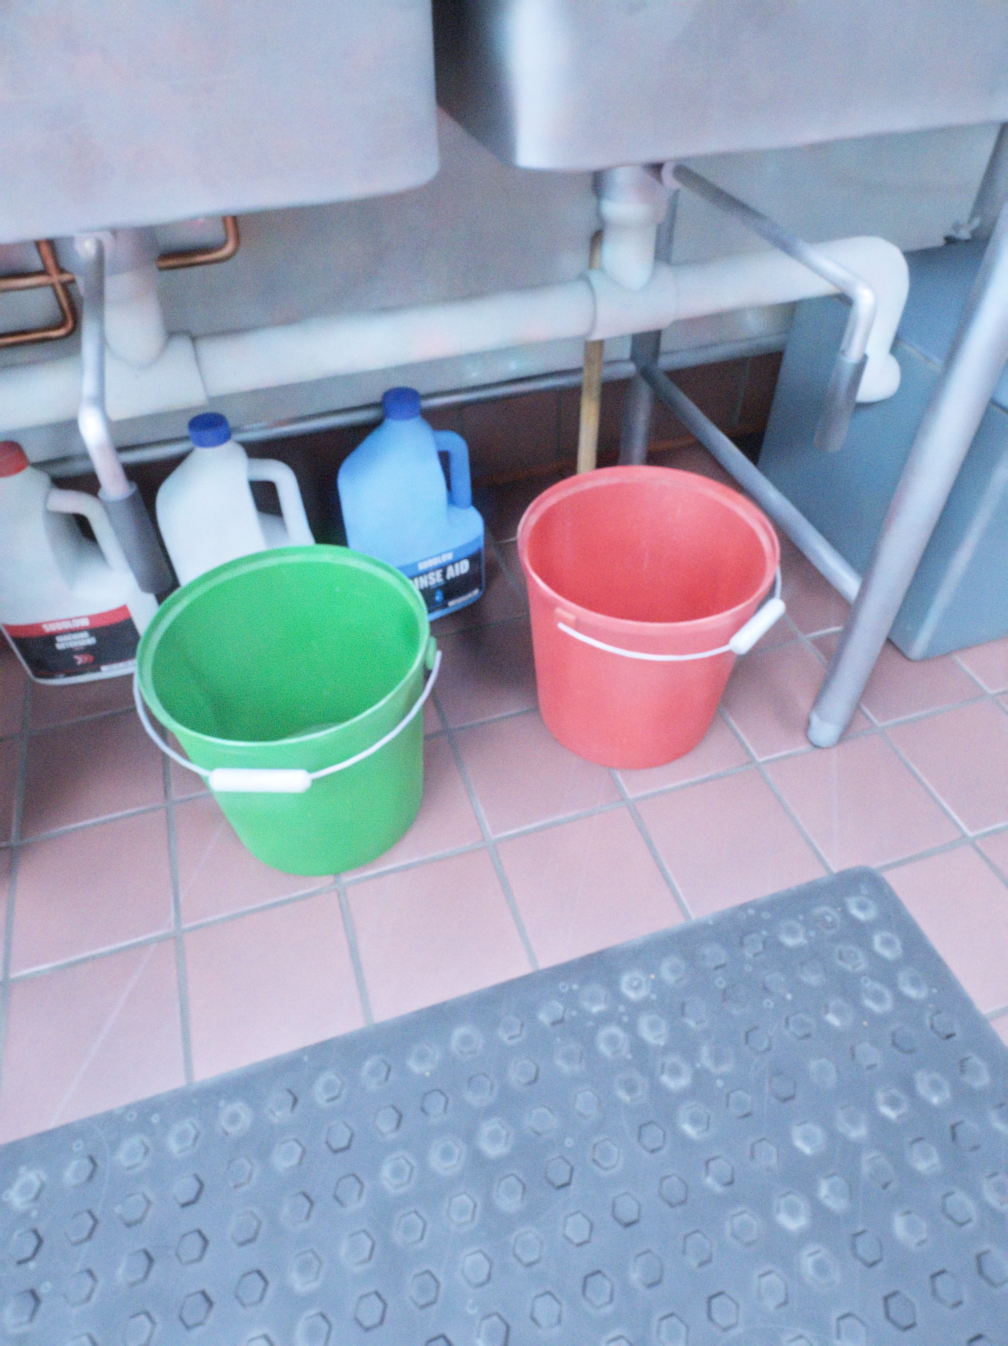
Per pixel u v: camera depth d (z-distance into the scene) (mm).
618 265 761
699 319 1256
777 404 1184
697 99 443
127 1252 633
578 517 939
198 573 972
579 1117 693
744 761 950
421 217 1035
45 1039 748
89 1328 602
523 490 1320
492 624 1113
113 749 975
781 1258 625
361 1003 767
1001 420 833
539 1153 675
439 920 822
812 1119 690
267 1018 759
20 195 380
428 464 969
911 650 1040
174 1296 614
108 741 983
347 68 386
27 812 916
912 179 1207
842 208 1204
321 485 1247
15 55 347
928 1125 685
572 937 808
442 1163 668
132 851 880
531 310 760
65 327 972
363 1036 743
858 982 768
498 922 819
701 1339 593
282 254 1015
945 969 778
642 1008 754
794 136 473
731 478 1335
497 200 1049
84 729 996
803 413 1133
